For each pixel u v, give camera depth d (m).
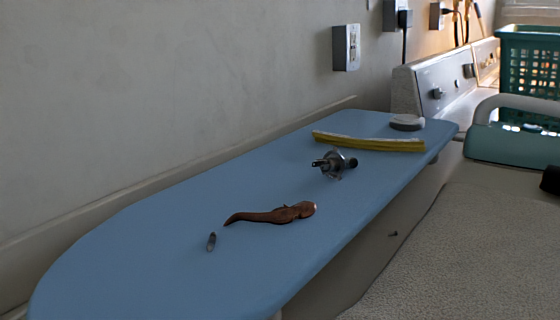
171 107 0.541
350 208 0.415
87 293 0.308
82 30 0.413
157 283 0.317
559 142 0.602
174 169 0.559
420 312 0.304
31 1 0.360
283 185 0.487
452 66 1.104
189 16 0.528
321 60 0.824
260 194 0.467
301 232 0.376
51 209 0.433
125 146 0.497
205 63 0.572
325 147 0.615
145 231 0.403
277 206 0.433
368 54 0.998
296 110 0.792
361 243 0.483
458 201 0.494
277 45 0.695
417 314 0.302
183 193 0.489
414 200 0.580
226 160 0.631
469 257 0.373
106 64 0.448
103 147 0.471
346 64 0.834
